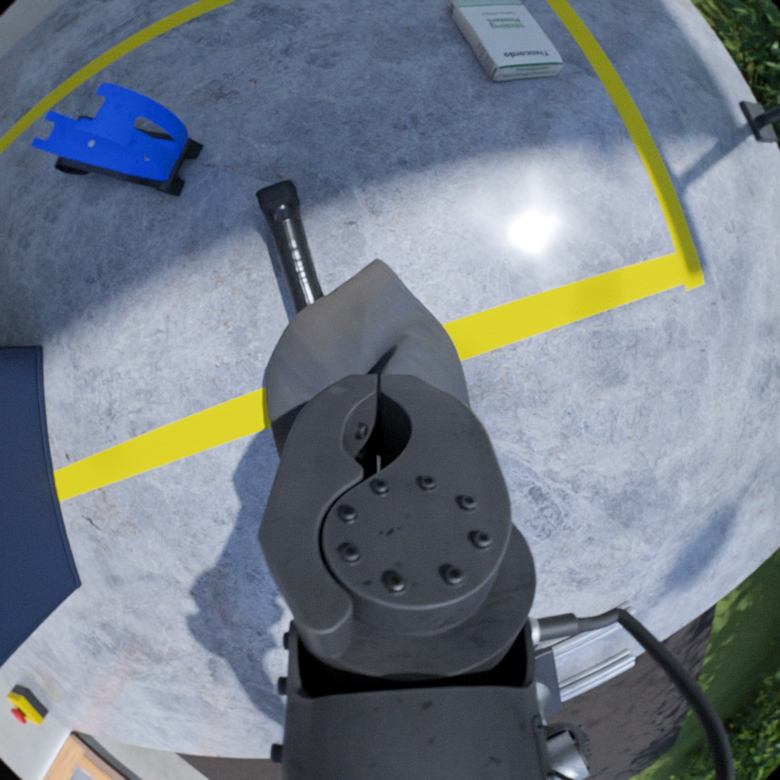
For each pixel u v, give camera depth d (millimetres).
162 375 295
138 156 251
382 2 257
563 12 262
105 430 298
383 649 75
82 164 231
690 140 288
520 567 94
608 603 349
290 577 77
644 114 283
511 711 61
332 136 277
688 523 343
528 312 304
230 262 287
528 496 324
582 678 355
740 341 319
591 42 269
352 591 76
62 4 220
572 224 296
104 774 836
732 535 353
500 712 60
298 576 77
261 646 334
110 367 291
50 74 233
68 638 328
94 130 156
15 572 213
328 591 75
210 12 246
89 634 327
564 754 215
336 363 261
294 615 75
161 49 249
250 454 307
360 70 269
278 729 355
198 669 337
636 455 326
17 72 220
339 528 90
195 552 317
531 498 325
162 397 297
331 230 288
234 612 327
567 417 317
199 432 303
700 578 358
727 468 338
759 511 353
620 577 345
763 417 334
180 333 292
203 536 315
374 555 84
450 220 292
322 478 105
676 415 324
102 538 311
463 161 285
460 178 287
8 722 521
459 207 291
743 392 327
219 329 293
